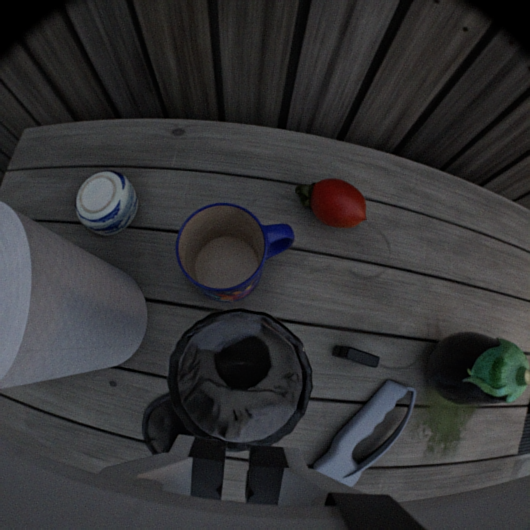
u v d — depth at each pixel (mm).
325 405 374
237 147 397
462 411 383
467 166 518
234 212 300
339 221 344
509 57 226
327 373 378
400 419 378
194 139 395
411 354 387
